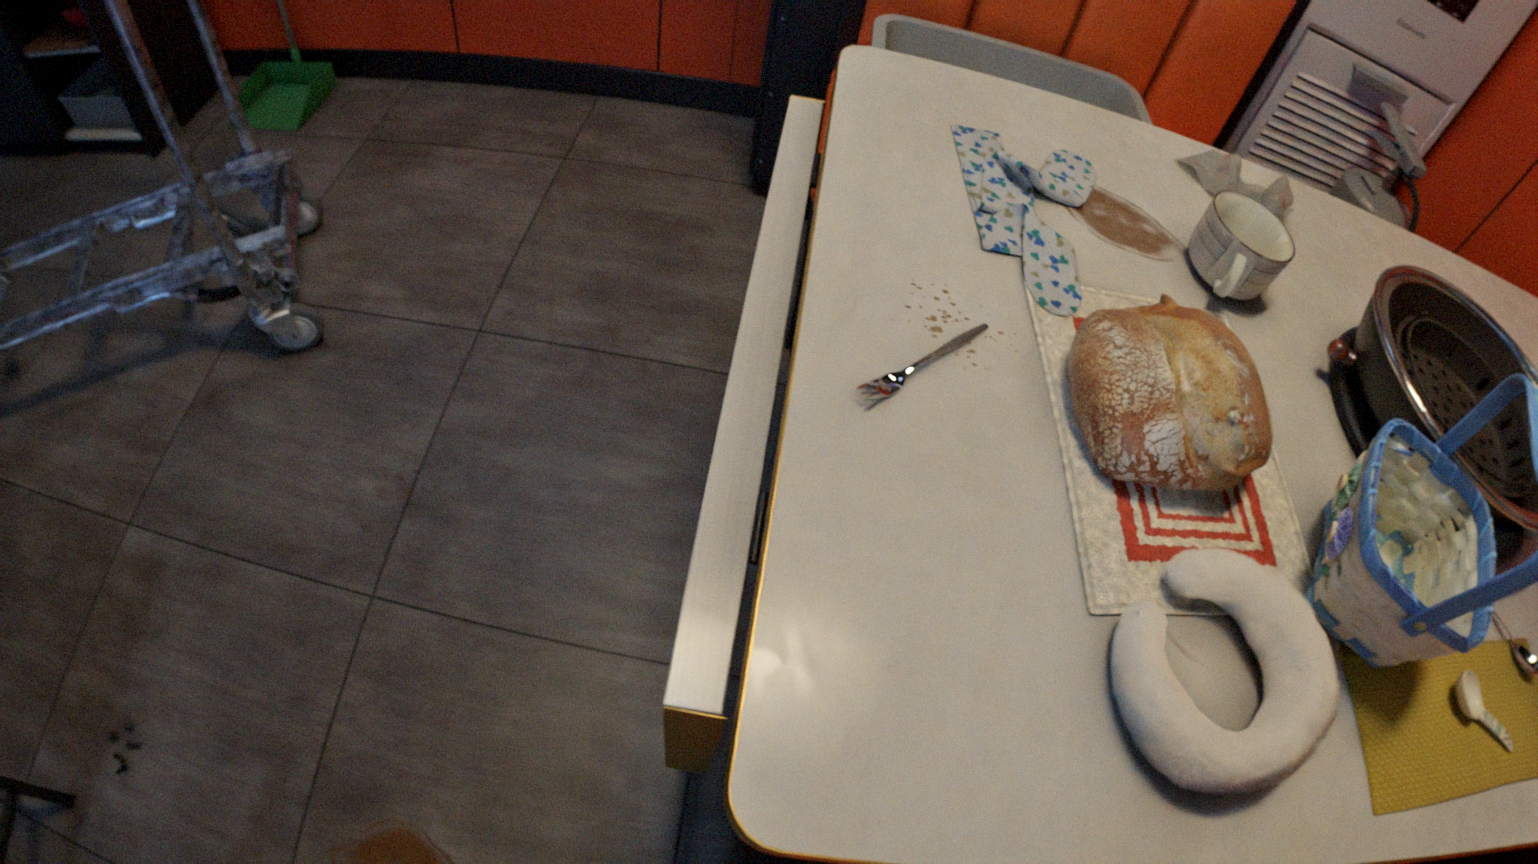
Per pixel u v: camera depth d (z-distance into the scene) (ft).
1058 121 2.850
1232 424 1.731
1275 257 2.355
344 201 5.505
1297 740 1.393
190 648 3.579
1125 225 2.533
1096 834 1.445
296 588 3.882
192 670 3.519
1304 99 4.236
